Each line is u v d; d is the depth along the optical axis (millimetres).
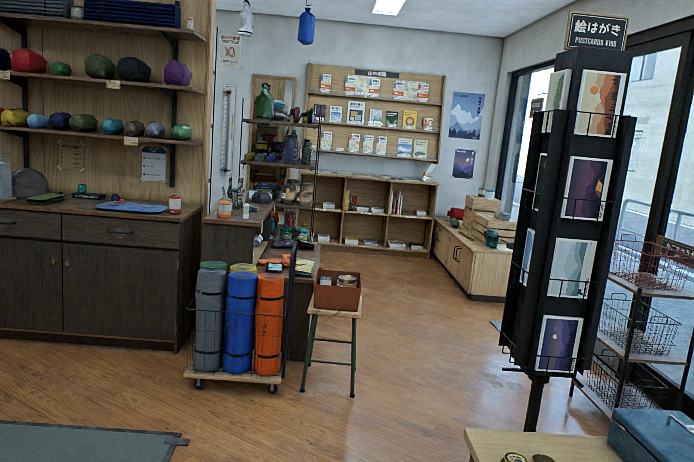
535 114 1378
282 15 5762
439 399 2796
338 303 2668
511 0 4333
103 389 2590
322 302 2667
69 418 2322
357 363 3144
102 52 3176
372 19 5559
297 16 5746
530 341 1362
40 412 2346
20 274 2914
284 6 5313
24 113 3087
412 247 6020
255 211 3252
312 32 4851
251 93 5896
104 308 2965
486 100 6005
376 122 5855
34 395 2478
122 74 2927
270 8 5463
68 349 2982
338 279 2859
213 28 3229
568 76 1252
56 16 2904
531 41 5049
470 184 6185
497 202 5336
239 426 2384
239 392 2684
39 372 2695
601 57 1230
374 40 5847
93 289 2942
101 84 3152
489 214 5360
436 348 3474
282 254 3490
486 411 2713
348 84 5849
